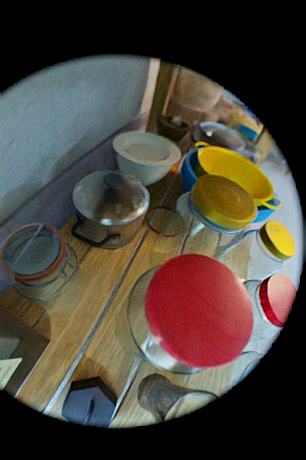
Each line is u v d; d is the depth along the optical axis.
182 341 0.117
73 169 0.566
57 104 0.384
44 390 0.240
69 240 0.405
